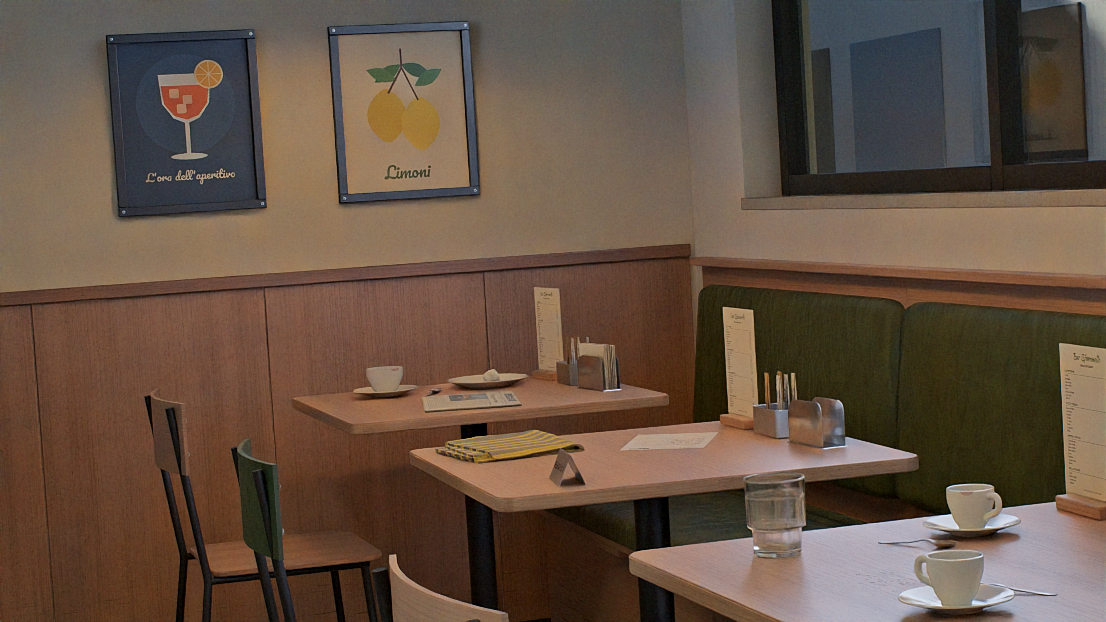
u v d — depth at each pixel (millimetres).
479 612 2117
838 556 2612
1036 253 4014
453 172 5525
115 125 5262
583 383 4862
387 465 5508
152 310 5319
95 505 5299
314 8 5413
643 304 5691
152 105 5298
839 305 4779
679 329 5723
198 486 5370
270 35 5383
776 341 5097
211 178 5347
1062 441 3840
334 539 4837
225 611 5402
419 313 5516
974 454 4150
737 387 4002
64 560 5282
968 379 4182
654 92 5683
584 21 5619
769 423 3792
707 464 3497
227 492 5392
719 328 5451
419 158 5498
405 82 5479
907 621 2223
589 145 5637
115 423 5305
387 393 4910
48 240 5247
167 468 4554
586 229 5644
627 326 5681
